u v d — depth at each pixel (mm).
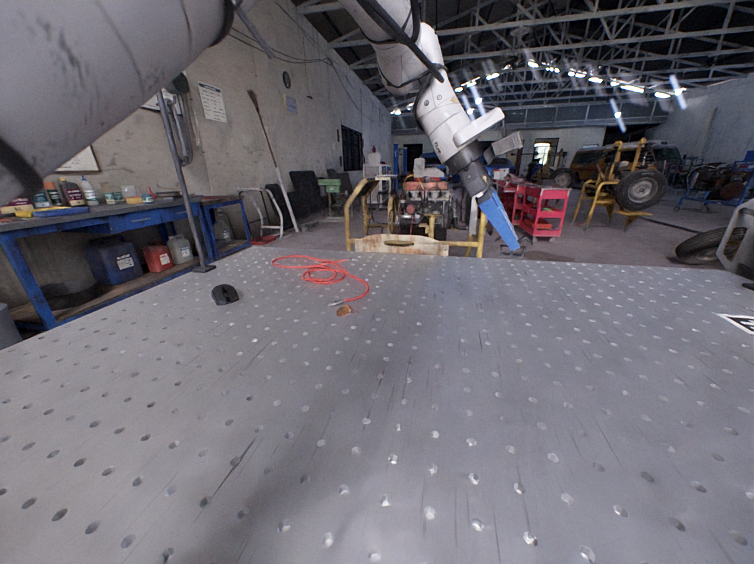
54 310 1982
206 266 1087
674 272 958
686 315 692
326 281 953
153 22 99
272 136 5183
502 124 440
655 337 615
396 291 864
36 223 1725
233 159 4224
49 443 402
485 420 422
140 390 496
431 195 2494
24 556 283
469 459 366
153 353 596
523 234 4640
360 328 670
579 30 11607
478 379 502
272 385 500
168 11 102
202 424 426
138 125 2864
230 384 505
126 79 100
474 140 459
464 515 308
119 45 92
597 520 301
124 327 700
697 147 13148
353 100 9885
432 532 294
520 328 655
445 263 1100
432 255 1202
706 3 5842
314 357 571
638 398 454
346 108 9192
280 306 787
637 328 644
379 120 14310
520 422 417
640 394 462
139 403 468
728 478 337
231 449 387
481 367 532
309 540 290
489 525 299
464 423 418
